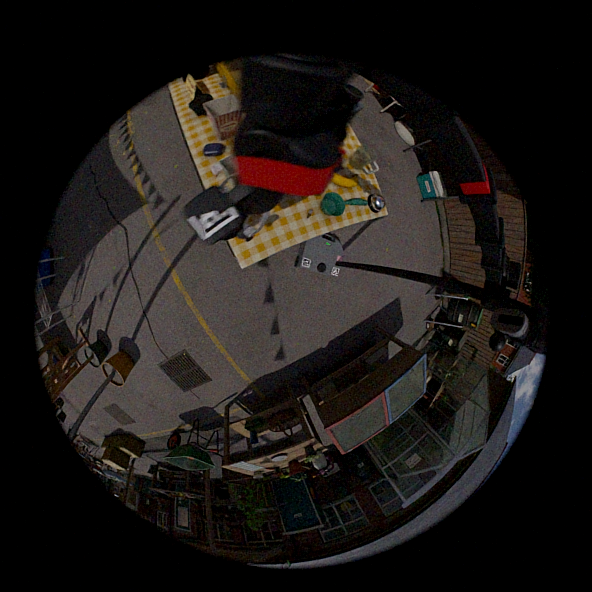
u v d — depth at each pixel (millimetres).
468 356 1804
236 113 173
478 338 1518
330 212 454
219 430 1667
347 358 1779
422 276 488
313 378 1728
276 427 1396
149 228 779
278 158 69
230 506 1961
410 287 1741
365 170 399
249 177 89
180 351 1175
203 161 287
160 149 525
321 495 2180
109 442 949
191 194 805
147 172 578
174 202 782
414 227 1451
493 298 201
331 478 2576
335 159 69
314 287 1342
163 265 920
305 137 54
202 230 123
